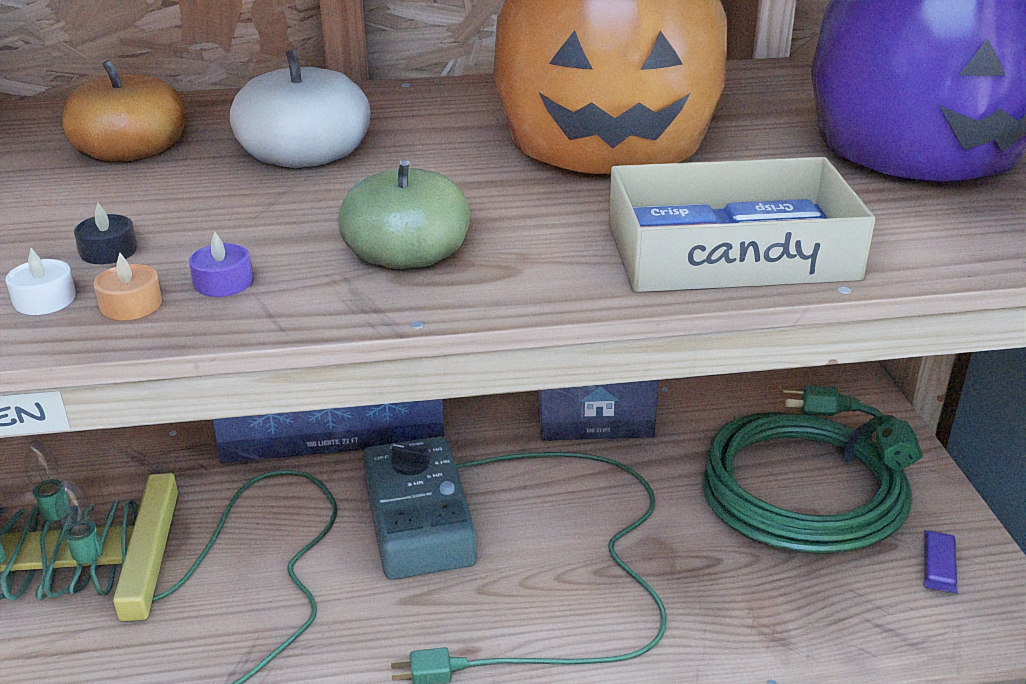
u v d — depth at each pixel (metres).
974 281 0.712
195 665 0.925
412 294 0.703
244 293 0.706
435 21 1.102
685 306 0.688
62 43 1.064
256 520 1.074
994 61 0.750
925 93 0.771
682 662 0.924
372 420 1.145
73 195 0.829
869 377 1.268
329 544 1.045
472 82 1.024
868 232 0.693
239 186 0.840
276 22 1.081
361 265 0.735
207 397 0.668
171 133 0.876
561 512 1.080
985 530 1.055
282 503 1.095
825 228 0.689
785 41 1.070
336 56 1.017
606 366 0.697
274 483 1.120
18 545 1.006
